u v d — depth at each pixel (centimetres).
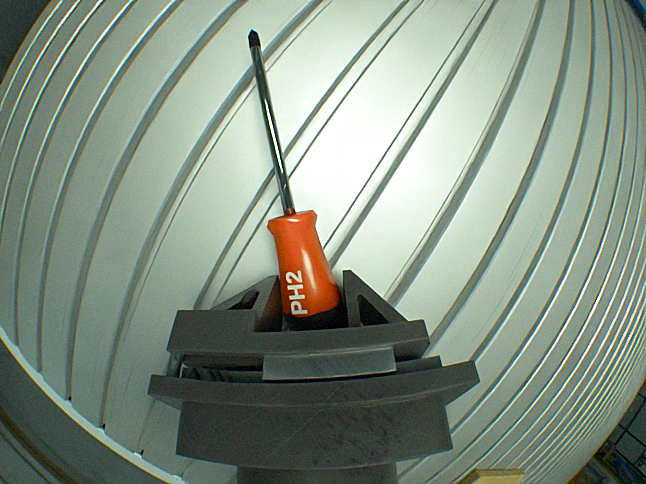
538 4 13.7
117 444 16.3
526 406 18.8
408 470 18.8
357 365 7.3
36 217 12.5
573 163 15.8
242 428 6.1
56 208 12.9
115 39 11.2
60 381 14.6
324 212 14.3
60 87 11.1
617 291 18.3
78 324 14.0
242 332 8.1
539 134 14.6
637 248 18.0
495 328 17.0
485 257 16.5
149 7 11.1
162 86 12.5
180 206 13.6
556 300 16.9
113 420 15.5
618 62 14.0
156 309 14.4
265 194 15.1
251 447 5.7
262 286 12.0
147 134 12.8
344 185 14.2
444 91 13.8
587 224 16.2
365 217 14.6
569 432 22.5
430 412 6.1
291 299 12.1
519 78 14.0
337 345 7.6
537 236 15.7
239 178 13.7
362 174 14.2
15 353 14.0
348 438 5.9
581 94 14.4
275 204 14.0
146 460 16.4
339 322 12.6
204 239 14.0
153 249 15.0
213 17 11.9
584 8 12.6
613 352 20.4
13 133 10.8
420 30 13.0
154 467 17.0
